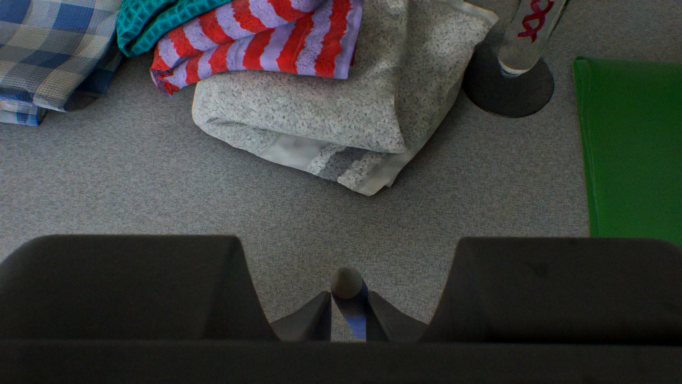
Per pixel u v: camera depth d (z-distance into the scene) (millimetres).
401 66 323
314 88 306
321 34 313
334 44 305
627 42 369
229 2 319
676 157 324
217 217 315
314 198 319
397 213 314
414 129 312
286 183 324
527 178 323
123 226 313
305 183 324
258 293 294
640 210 307
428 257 302
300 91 303
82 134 342
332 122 292
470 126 341
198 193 322
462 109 346
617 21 378
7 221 316
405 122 316
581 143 333
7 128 345
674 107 334
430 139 337
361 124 289
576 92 348
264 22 303
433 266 300
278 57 302
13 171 331
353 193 321
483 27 342
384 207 316
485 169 327
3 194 324
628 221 304
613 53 365
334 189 322
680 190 314
